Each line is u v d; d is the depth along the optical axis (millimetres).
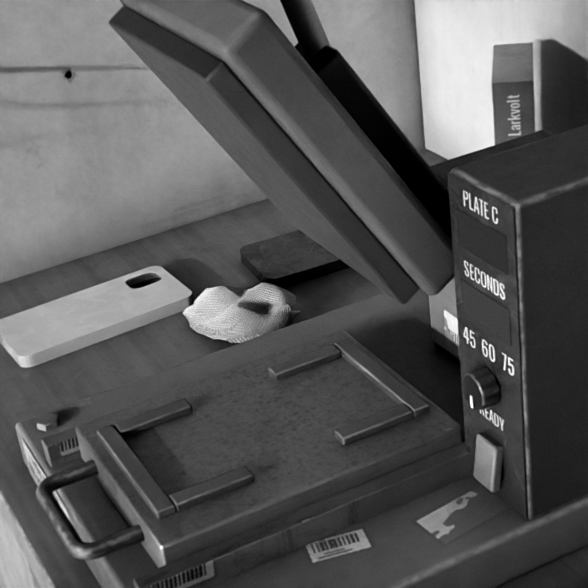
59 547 855
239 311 1042
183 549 751
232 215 1278
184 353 1056
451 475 805
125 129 1214
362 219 726
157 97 1216
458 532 766
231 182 1285
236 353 976
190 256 1209
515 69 1039
